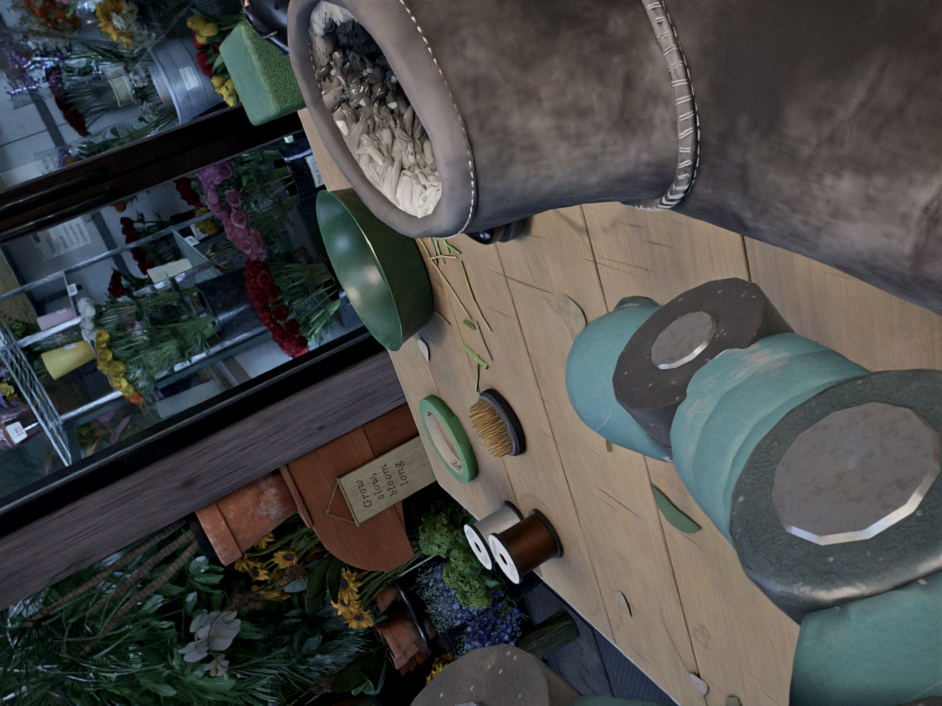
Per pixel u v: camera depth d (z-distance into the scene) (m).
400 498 2.954
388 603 3.814
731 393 0.085
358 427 2.827
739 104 0.231
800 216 0.236
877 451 0.066
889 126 0.208
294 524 4.147
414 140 0.309
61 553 2.420
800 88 0.219
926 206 0.210
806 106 0.219
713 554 0.551
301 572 3.048
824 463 0.069
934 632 0.053
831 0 0.218
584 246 0.518
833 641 0.058
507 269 0.631
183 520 2.747
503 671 0.066
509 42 0.240
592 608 0.810
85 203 2.134
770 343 0.089
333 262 0.904
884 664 0.054
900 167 0.210
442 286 0.771
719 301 0.100
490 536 0.813
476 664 0.068
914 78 0.204
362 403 2.730
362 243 0.902
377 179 0.301
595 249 0.509
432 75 0.235
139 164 2.224
